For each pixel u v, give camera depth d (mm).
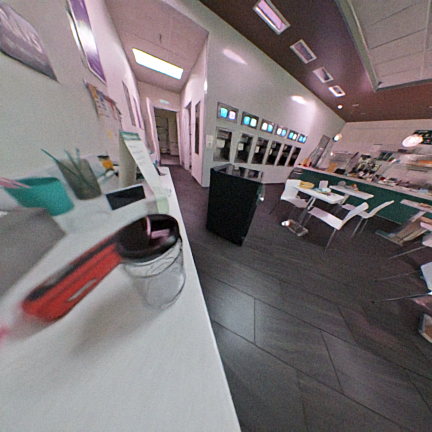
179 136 4998
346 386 645
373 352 782
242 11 1527
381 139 4149
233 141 2815
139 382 132
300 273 1273
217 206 1398
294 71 2487
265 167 3891
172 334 171
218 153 3069
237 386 608
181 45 2004
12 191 272
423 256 1840
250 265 1280
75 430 104
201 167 2912
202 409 124
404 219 2648
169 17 1546
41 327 156
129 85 2392
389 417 566
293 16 1484
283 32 1713
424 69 1895
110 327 167
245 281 1117
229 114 2408
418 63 1817
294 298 1038
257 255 1416
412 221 1969
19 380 120
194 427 114
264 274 1207
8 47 371
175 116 6555
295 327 858
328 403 591
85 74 843
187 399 128
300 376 661
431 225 1956
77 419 108
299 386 630
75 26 769
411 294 1209
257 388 610
